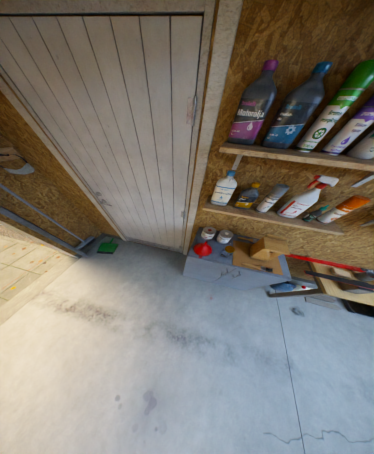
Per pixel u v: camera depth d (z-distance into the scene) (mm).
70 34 422
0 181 889
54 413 862
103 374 1002
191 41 379
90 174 959
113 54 436
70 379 972
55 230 1330
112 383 972
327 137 478
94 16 383
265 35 341
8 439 786
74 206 1428
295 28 324
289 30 328
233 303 1450
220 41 360
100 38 414
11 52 494
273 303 1480
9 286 1422
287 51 353
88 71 487
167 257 1848
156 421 866
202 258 934
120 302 1380
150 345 1144
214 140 574
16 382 945
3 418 836
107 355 1079
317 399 983
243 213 714
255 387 1006
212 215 1011
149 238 1735
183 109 514
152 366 1051
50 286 1451
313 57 351
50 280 1499
